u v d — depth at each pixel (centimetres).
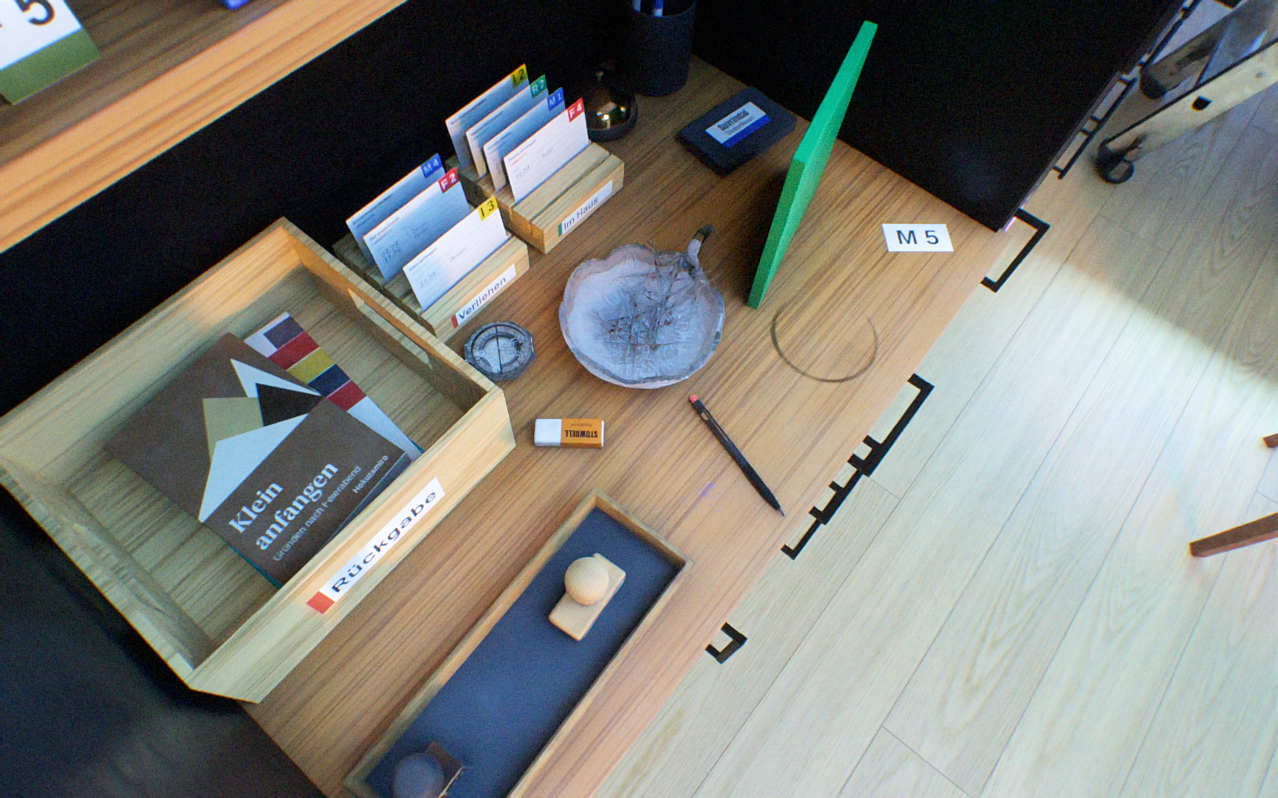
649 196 76.3
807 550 156.7
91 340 54.5
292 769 49.8
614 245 73.2
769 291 71.7
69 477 58.2
